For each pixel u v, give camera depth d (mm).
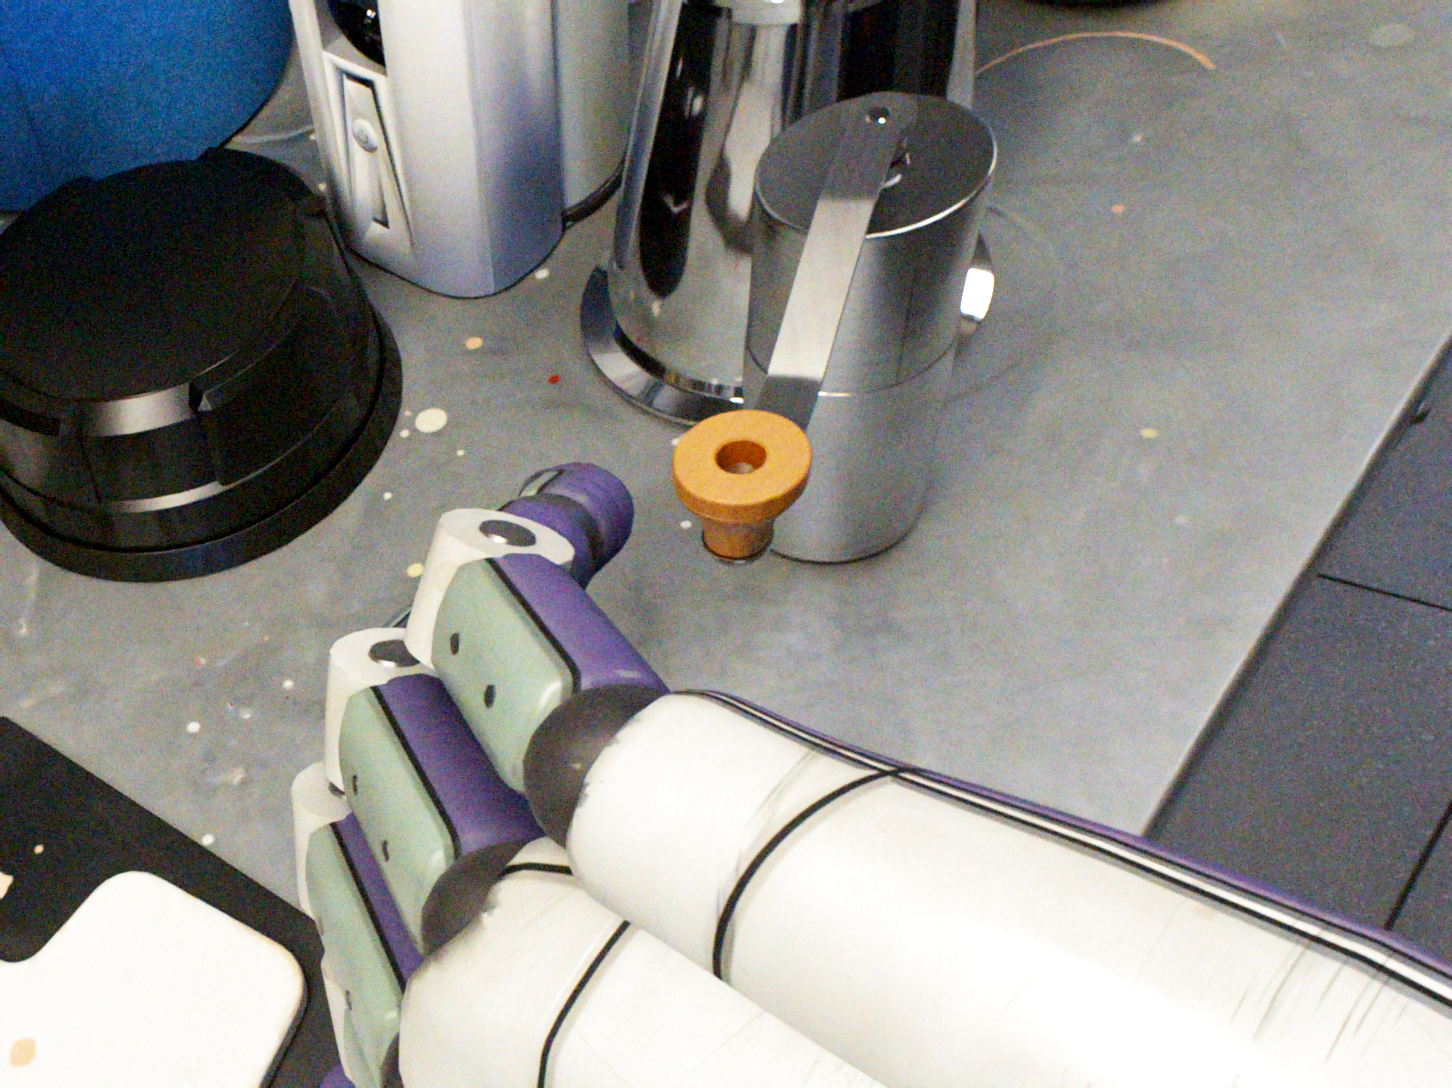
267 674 506
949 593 458
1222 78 537
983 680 440
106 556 541
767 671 458
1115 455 469
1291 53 535
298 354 500
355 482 539
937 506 475
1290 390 466
